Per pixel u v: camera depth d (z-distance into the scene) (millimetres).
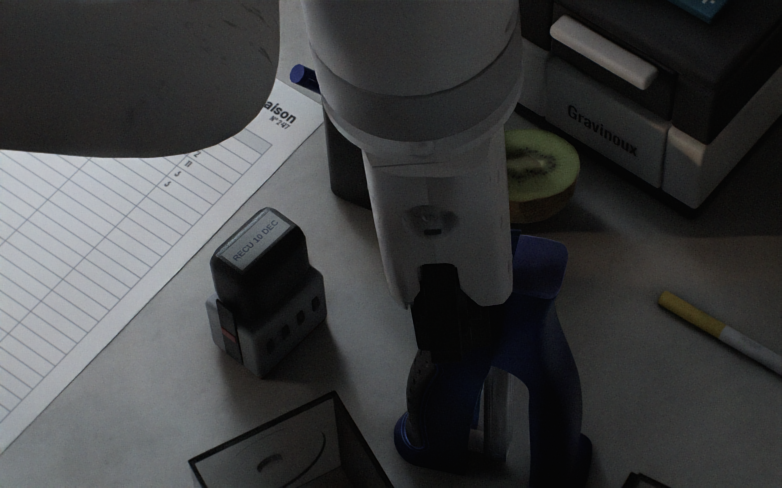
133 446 1019
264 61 613
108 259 1082
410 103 695
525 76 1090
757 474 998
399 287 782
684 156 1041
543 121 1111
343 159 1062
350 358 1043
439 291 780
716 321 1038
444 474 1004
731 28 999
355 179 1072
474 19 667
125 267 1079
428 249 758
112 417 1029
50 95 596
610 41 1013
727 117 1024
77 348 1052
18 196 1107
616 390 1027
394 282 780
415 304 826
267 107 1135
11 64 585
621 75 1005
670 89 1011
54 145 621
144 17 586
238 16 602
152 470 1011
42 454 1018
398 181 728
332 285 1068
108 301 1067
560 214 1088
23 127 609
